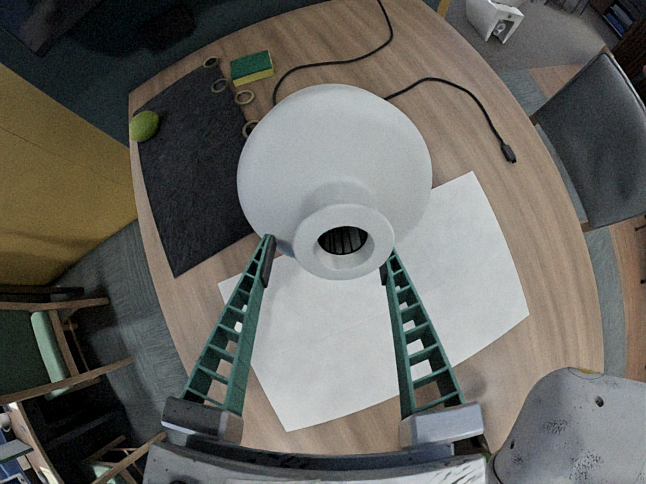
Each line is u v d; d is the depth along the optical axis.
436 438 0.052
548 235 0.323
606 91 0.247
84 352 1.134
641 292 0.788
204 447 0.054
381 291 0.340
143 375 1.080
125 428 1.032
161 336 1.105
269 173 0.113
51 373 0.635
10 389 0.311
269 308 0.351
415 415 0.059
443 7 0.605
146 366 1.087
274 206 0.123
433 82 0.383
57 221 0.798
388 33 0.410
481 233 0.337
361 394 0.319
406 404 0.068
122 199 0.988
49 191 0.625
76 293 1.131
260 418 0.325
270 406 0.328
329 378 0.328
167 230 0.380
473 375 0.305
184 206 0.383
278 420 0.323
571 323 0.291
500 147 0.354
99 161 0.696
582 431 0.078
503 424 0.279
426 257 0.341
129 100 0.451
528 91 1.124
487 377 0.301
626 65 0.614
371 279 0.344
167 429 1.019
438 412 0.058
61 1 0.128
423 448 0.051
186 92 0.424
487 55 1.188
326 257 0.112
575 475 0.056
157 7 0.297
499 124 0.360
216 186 0.382
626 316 0.799
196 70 0.432
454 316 0.324
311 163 0.107
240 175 0.121
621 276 0.861
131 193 0.989
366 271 0.111
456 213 0.346
